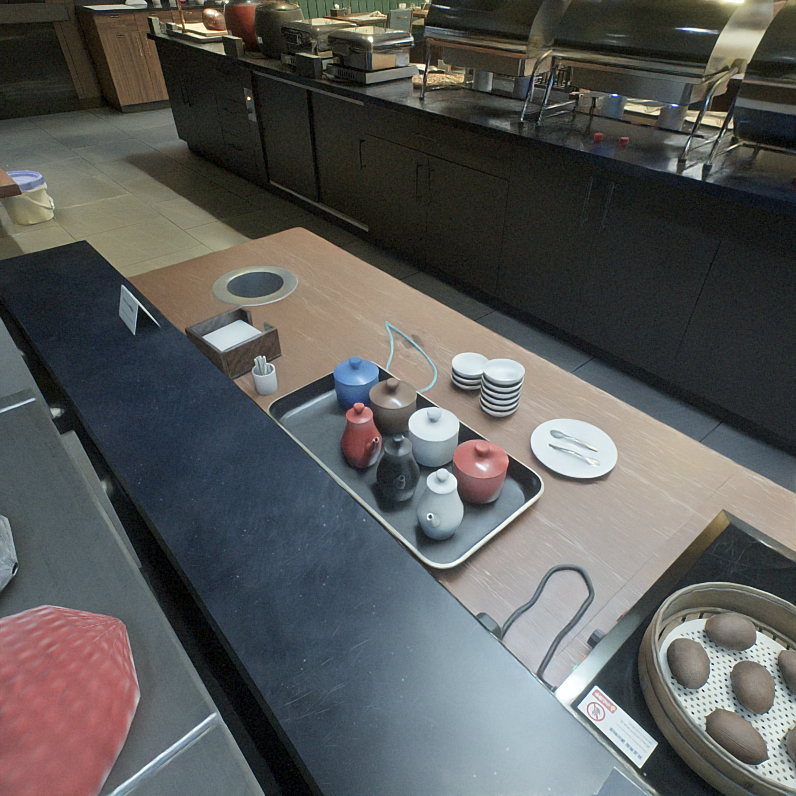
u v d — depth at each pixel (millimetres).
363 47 3025
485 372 1004
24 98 6035
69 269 1241
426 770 494
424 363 1171
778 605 635
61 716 268
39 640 296
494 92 2771
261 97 3880
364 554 664
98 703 273
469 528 838
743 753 539
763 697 570
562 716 528
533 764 498
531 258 2624
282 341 1237
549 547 815
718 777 533
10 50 5796
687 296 2135
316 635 588
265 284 1519
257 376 1059
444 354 1197
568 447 962
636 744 579
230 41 3795
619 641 661
